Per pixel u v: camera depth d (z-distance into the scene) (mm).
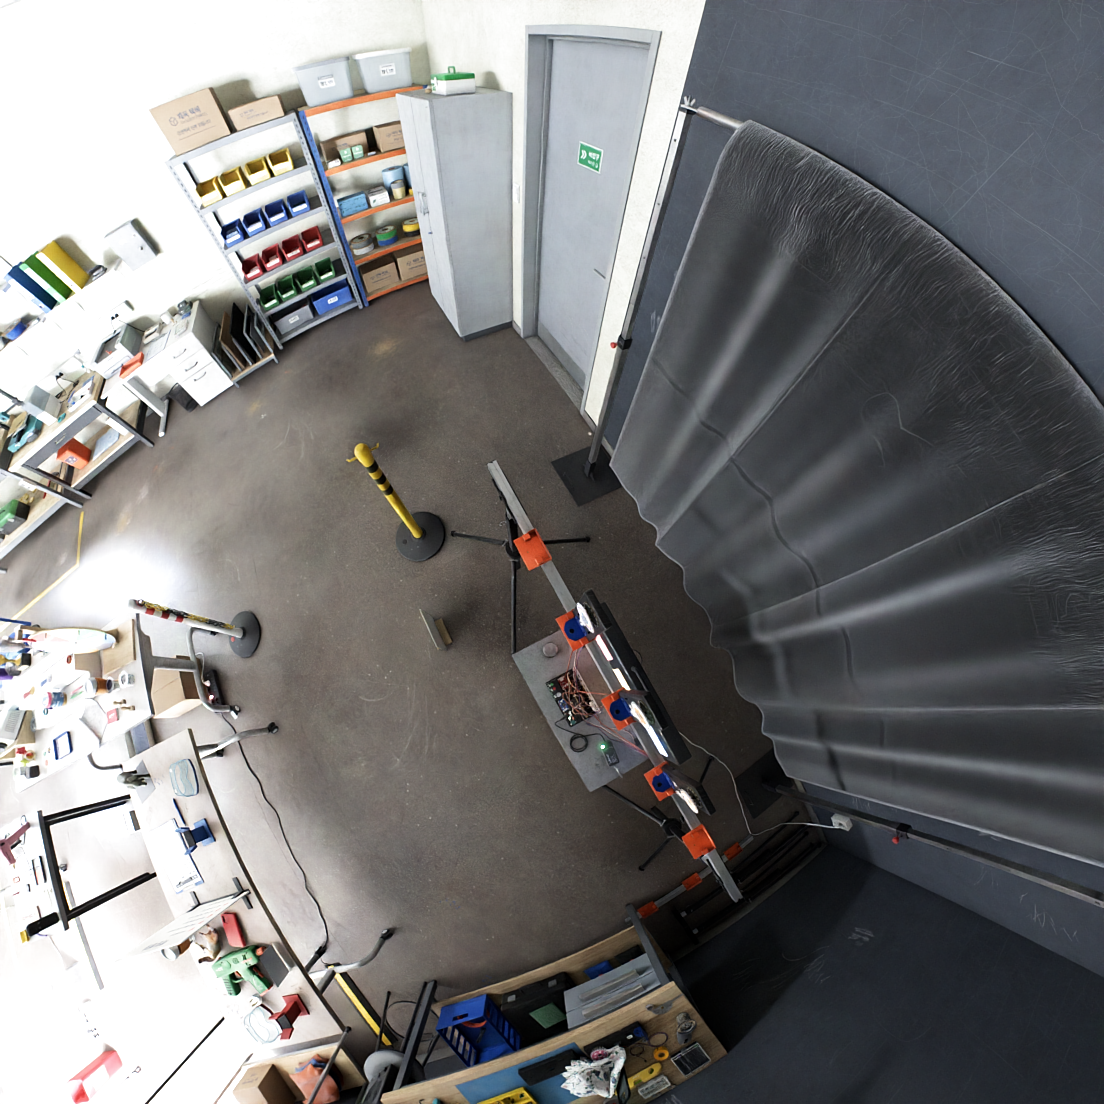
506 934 1426
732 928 1390
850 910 1041
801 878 1464
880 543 691
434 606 1990
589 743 1323
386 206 1936
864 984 676
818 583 945
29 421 1262
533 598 2044
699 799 719
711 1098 547
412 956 1311
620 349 1323
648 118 673
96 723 908
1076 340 239
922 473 504
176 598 1818
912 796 710
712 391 976
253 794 1521
